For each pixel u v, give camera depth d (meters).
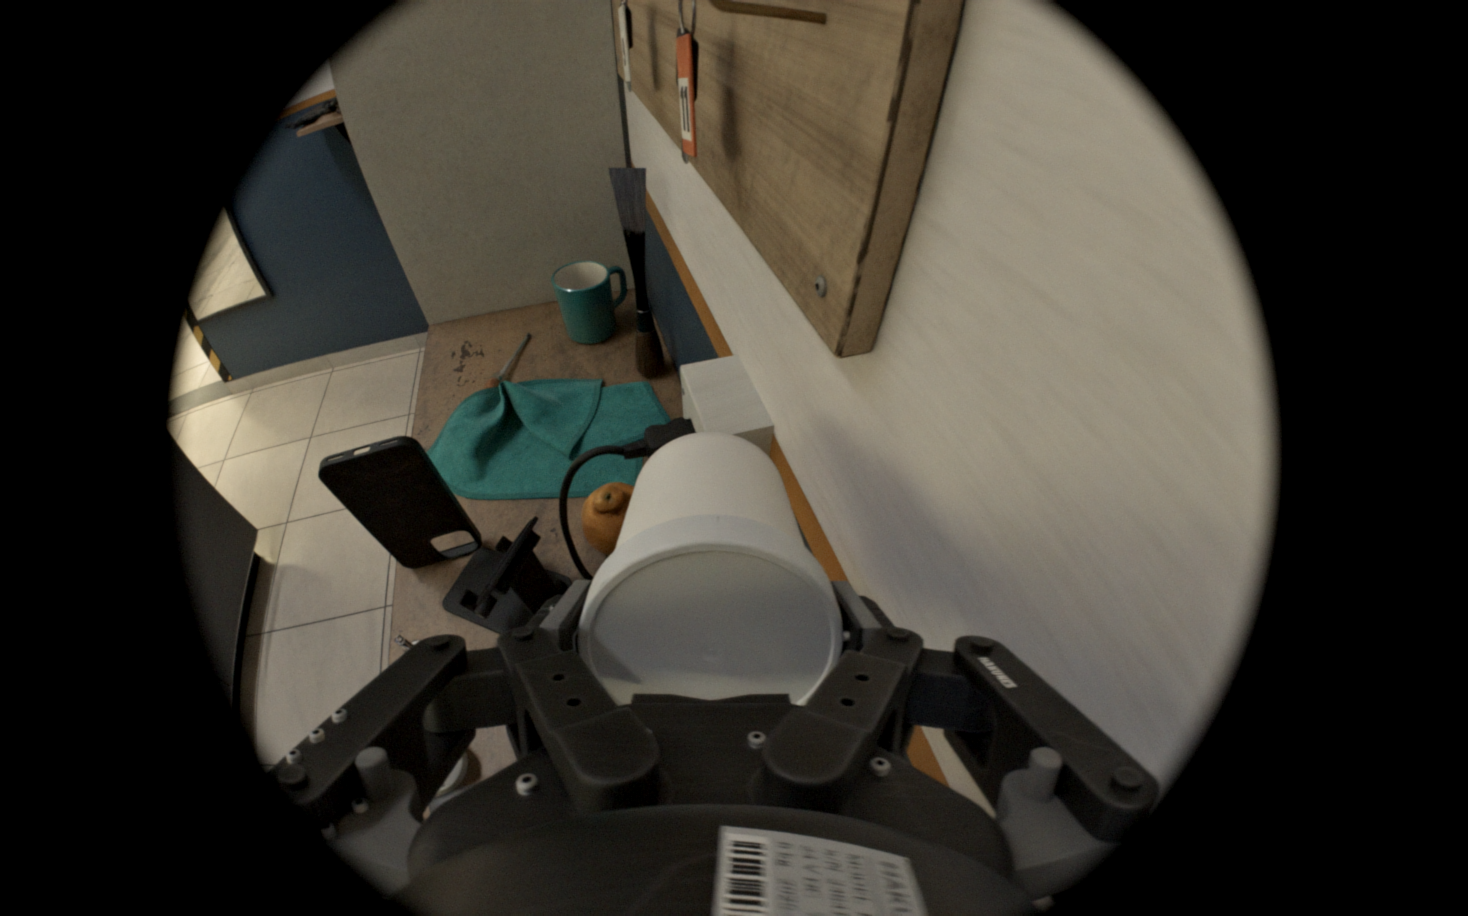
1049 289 0.104
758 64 0.181
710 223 0.352
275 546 1.421
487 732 0.372
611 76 0.563
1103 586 0.106
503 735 0.371
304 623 1.267
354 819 0.061
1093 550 0.107
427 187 0.587
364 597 1.333
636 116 0.541
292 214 1.506
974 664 0.100
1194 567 0.083
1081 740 0.072
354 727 0.073
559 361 0.671
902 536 0.192
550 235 0.691
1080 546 0.111
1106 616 0.106
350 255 1.697
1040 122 0.093
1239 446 0.070
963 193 0.121
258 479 1.592
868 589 0.233
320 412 1.818
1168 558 0.088
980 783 0.092
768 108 0.183
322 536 1.456
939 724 0.106
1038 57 0.088
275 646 1.213
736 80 0.205
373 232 1.671
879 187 0.133
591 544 0.456
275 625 1.253
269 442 1.710
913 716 0.108
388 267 1.785
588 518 0.442
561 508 0.373
